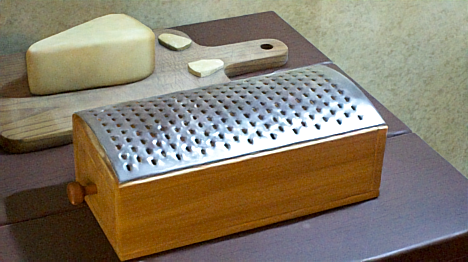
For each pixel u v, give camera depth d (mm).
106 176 755
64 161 887
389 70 1326
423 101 1380
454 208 840
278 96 828
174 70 1003
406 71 1339
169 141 769
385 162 899
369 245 794
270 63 1041
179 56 1030
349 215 828
